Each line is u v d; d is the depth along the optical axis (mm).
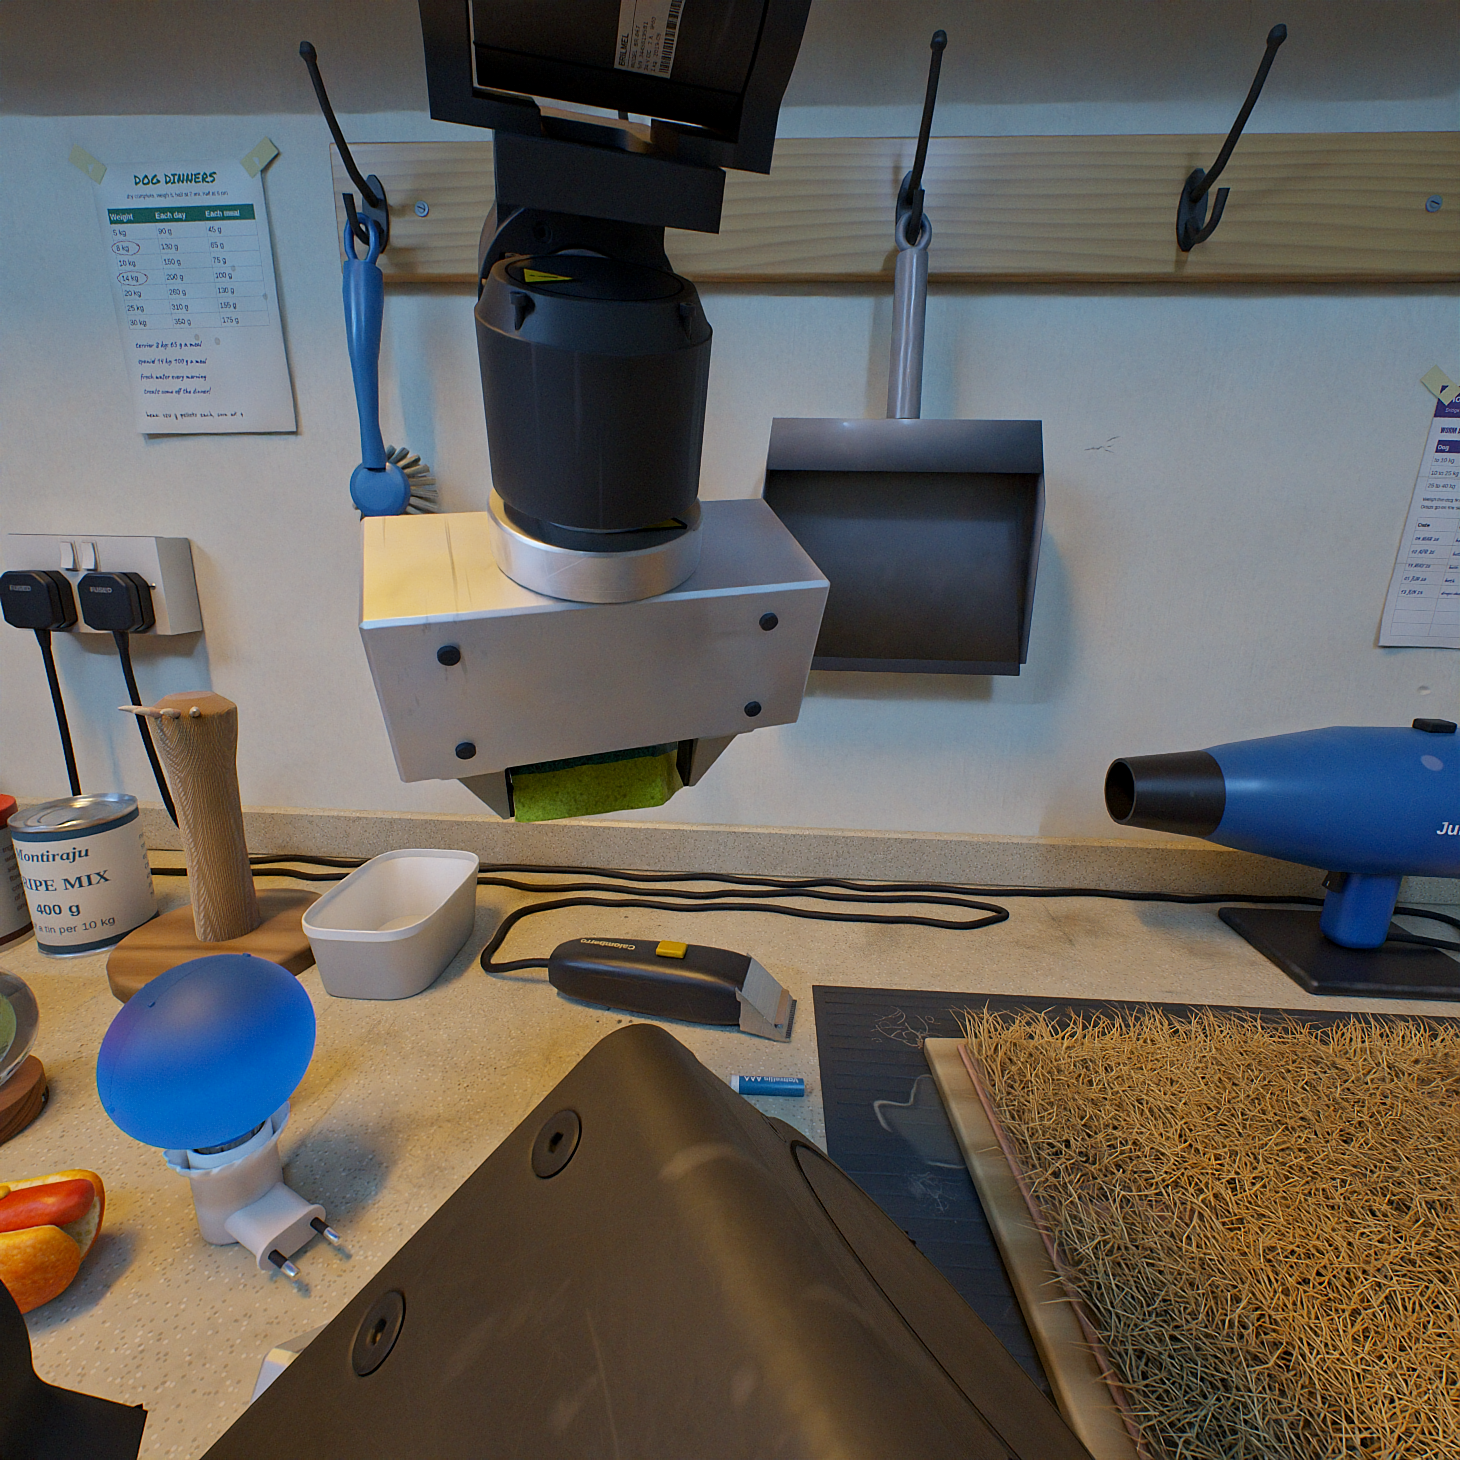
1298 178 545
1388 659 645
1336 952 577
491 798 273
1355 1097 407
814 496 615
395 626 190
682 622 220
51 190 615
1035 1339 293
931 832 704
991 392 611
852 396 619
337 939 493
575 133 194
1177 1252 304
